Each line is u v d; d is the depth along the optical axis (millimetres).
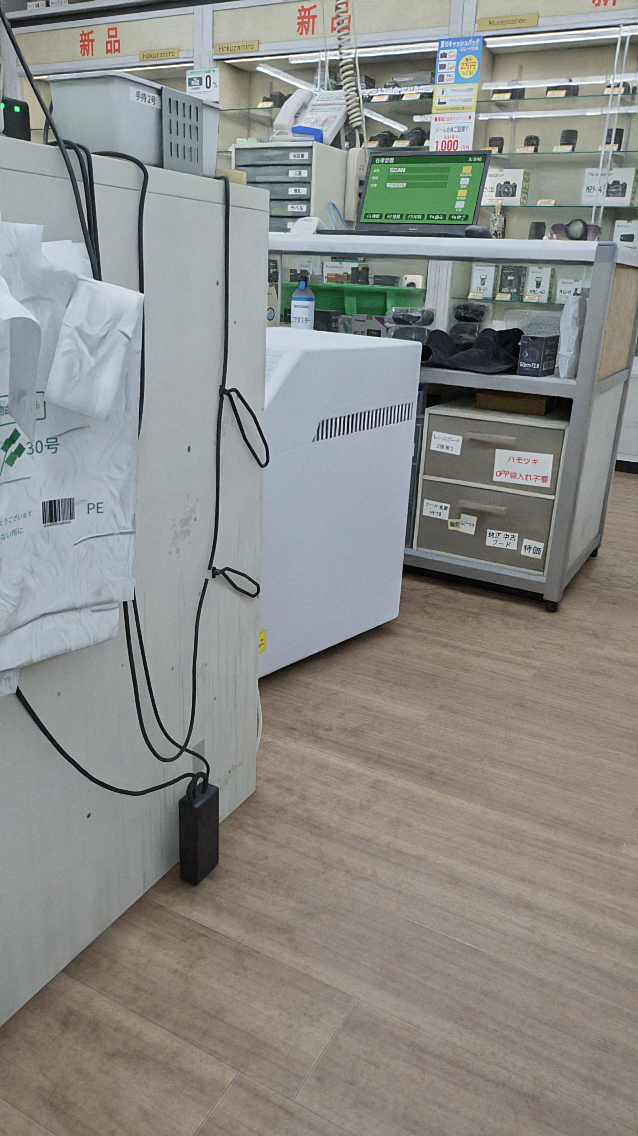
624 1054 938
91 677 949
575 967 1055
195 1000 981
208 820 1150
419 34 3769
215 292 1008
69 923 1007
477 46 3665
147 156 885
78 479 757
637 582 2448
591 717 1668
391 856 1240
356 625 1890
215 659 1182
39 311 682
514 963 1056
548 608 2194
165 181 891
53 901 971
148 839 1123
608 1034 962
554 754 1531
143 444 947
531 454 2125
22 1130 825
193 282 967
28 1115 840
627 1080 908
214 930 1086
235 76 4538
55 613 794
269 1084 884
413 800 1376
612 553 2704
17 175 724
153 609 1028
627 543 2817
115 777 1029
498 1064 919
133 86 843
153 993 987
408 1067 910
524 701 1719
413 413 1837
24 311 592
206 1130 834
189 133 933
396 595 1983
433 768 1468
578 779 1457
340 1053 923
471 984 1022
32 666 862
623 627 2118
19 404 661
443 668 1848
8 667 762
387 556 1910
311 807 1345
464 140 3801
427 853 1251
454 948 1075
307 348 1534
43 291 676
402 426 1819
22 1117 837
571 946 1088
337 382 1618
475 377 2107
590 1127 855
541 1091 891
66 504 760
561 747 1555
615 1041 954
